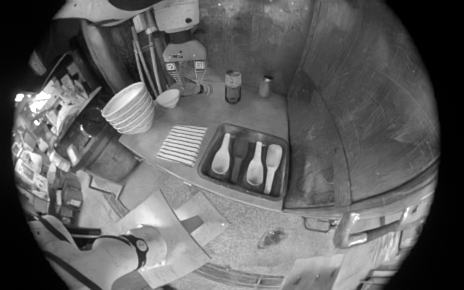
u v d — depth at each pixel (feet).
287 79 1.488
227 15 0.903
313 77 0.754
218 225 2.630
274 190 0.855
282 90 1.697
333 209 0.296
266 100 1.627
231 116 1.409
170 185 3.334
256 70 1.576
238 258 2.053
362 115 0.241
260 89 1.543
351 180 0.258
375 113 0.165
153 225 0.921
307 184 0.593
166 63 0.685
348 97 0.331
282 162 0.930
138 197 2.989
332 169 0.404
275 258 1.936
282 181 0.801
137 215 0.959
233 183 0.887
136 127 0.999
